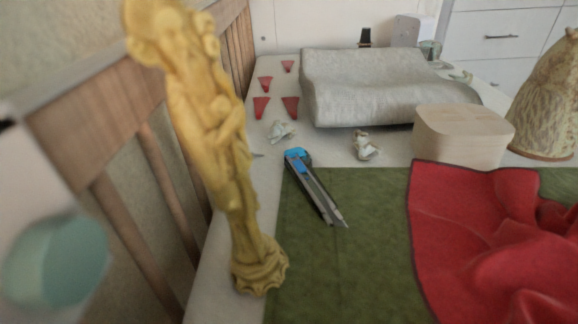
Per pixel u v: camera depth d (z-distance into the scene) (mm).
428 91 492
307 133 501
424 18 751
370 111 473
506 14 1449
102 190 192
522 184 316
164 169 279
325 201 341
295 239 308
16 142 109
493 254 248
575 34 340
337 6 868
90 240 126
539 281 247
